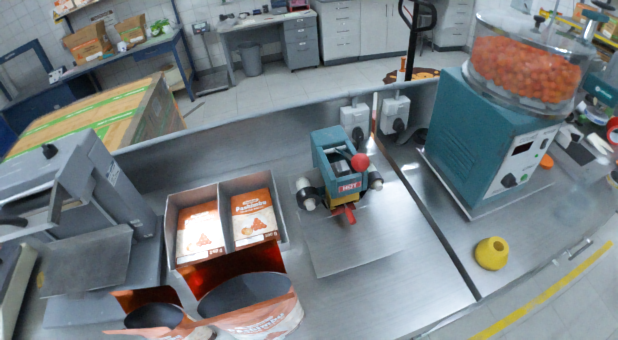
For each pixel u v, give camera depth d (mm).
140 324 457
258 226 724
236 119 771
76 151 437
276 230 713
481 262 617
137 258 656
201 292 410
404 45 3507
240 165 930
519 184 706
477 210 713
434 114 789
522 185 728
